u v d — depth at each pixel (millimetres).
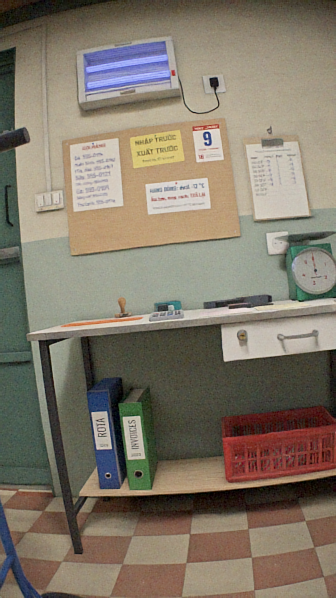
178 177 1794
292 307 1274
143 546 1423
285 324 1279
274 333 1283
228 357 1298
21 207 1880
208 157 1779
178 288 1818
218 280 1800
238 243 1788
